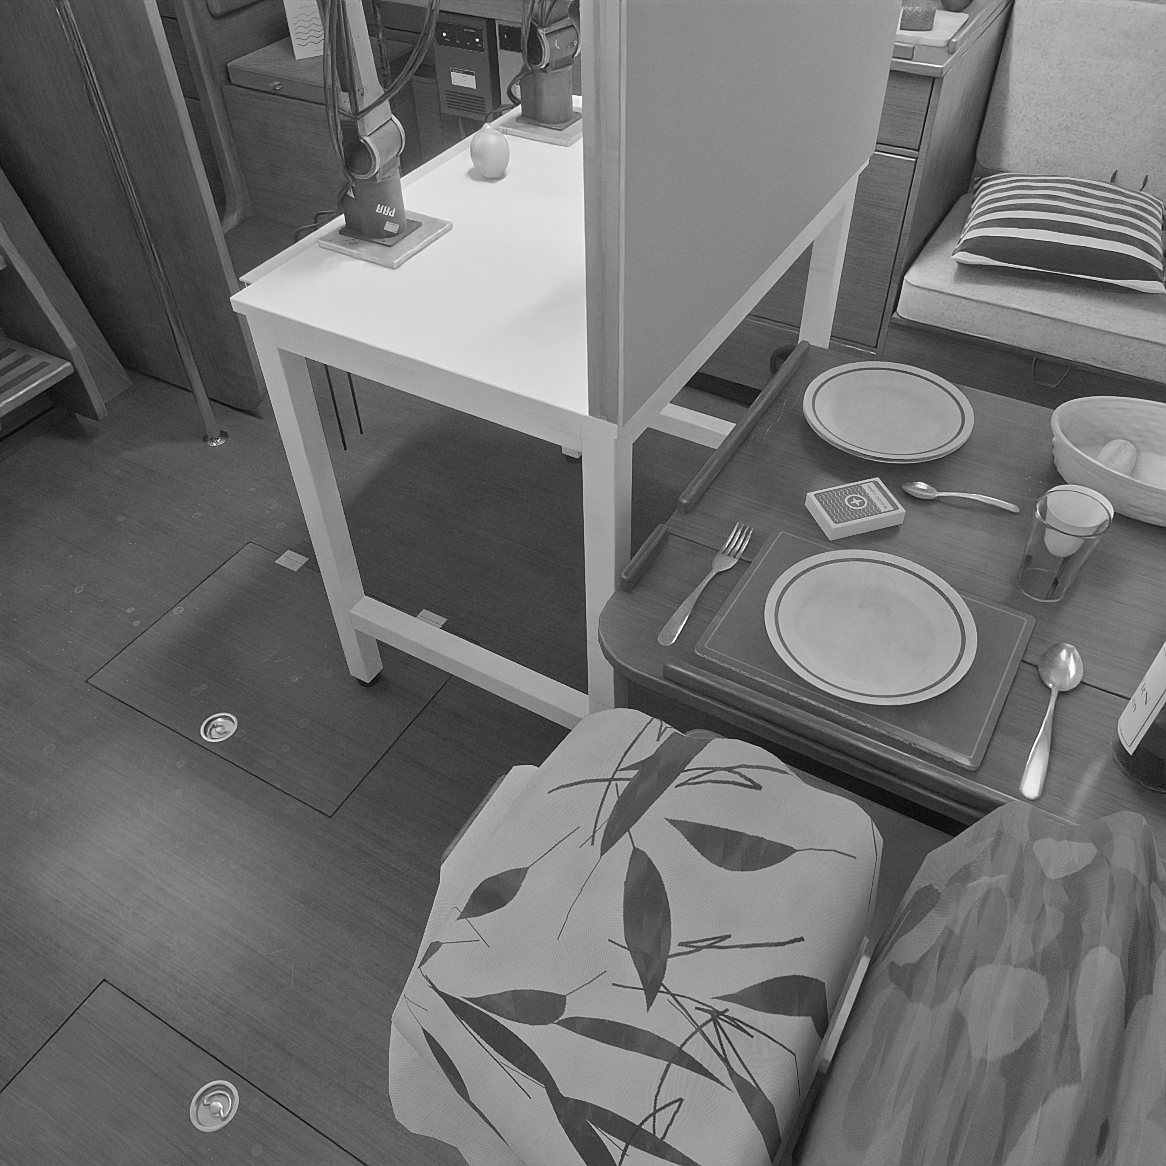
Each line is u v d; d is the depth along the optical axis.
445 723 1.862
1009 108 2.231
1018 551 1.116
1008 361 2.092
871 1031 0.563
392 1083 0.741
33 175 2.378
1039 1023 0.498
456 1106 0.721
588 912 0.660
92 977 1.538
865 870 0.706
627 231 0.967
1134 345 1.925
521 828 0.721
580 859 0.699
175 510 2.308
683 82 0.959
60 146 2.255
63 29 1.825
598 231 0.981
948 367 2.169
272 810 1.739
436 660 1.712
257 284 1.375
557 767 0.751
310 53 3.018
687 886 0.673
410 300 1.334
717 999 0.614
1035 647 1.017
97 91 1.900
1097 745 0.933
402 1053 0.750
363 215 1.415
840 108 1.400
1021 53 2.154
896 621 1.033
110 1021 1.490
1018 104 2.216
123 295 2.505
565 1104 0.622
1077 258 1.950
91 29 1.969
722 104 1.054
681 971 0.631
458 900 0.728
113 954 1.563
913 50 1.804
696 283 1.166
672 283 1.105
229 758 1.818
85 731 1.869
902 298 2.117
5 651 2.014
